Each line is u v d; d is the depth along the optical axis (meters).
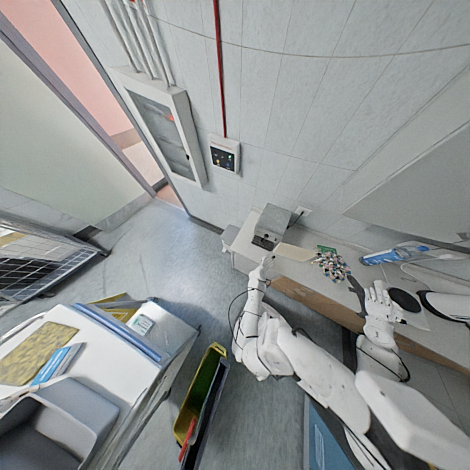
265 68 0.591
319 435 1.080
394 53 0.480
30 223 1.657
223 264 1.928
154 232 2.173
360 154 0.658
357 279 1.008
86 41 0.903
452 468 0.257
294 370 0.359
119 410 0.642
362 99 0.548
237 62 0.618
